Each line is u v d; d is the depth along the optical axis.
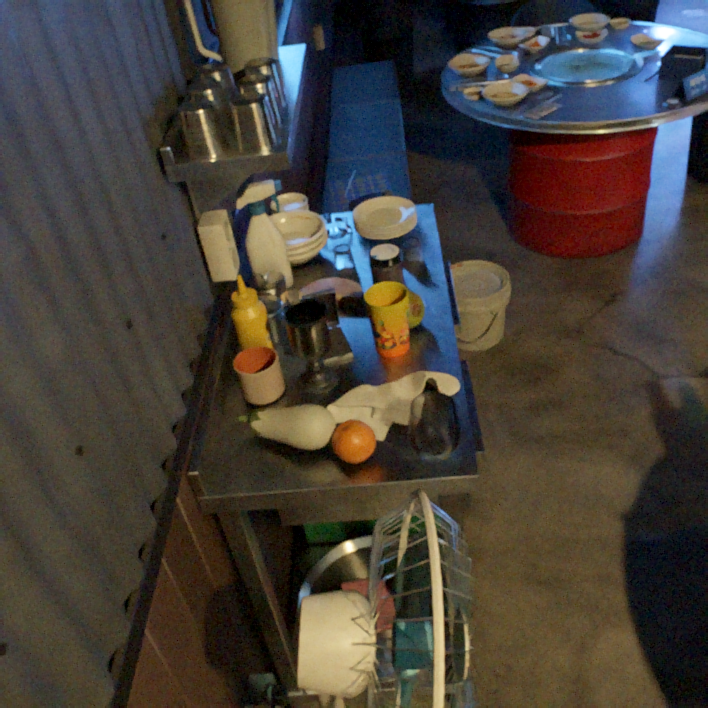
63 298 0.828
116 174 0.995
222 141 1.197
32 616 0.695
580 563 1.978
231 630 1.323
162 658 0.988
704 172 3.416
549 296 2.913
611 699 1.696
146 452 1.007
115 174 0.993
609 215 2.970
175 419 1.163
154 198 1.169
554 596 1.912
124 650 0.871
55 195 0.831
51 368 0.788
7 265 0.714
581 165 2.832
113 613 0.853
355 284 1.568
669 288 2.862
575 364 2.589
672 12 5.410
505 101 2.610
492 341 2.695
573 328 2.743
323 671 0.809
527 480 2.216
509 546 2.045
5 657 0.631
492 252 3.206
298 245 1.628
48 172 0.816
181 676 1.048
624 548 1.998
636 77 2.724
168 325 1.153
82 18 0.937
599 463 2.234
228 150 1.210
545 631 1.842
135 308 1.032
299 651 0.811
